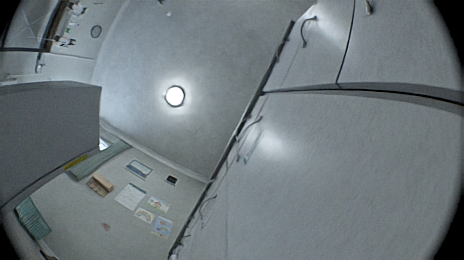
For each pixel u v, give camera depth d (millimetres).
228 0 1858
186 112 2380
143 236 1072
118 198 1303
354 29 127
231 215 312
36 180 174
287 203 165
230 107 2360
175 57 2141
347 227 69
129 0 1703
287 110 299
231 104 2347
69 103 384
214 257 253
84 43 1398
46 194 505
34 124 179
